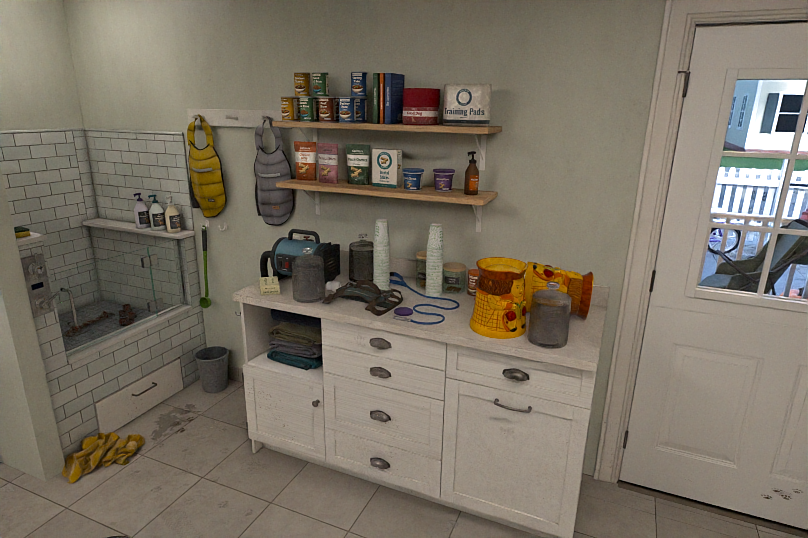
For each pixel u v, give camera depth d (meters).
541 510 2.086
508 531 2.231
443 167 2.450
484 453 2.120
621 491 2.474
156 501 2.368
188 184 3.108
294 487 2.467
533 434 2.007
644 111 2.056
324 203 2.769
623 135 2.109
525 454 2.045
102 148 3.310
